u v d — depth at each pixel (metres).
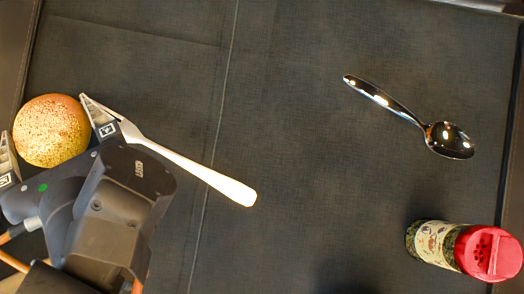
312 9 0.681
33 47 0.665
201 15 0.679
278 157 0.670
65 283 0.380
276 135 0.671
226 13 0.679
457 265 0.558
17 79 0.660
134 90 0.673
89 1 0.679
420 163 0.671
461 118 0.675
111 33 0.677
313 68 0.676
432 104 0.675
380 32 0.680
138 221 0.391
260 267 0.662
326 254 0.664
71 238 0.403
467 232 0.551
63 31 0.676
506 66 0.679
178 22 0.678
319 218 0.666
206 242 0.663
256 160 0.670
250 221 0.665
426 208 0.668
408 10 0.682
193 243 0.663
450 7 0.683
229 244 0.664
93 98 0.672
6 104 0.658
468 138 0.660
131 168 0.426
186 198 0.666
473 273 0.538
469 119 0.675
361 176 0.670
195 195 0.667
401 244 0.665
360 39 0.679
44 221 0.485
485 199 0.669
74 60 0.674
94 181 0.419
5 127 0.656
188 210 0.665
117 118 0.671
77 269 0.411
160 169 0.444
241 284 0.661
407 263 0.664
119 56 0.675
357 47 0.678
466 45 0.680
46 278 0.376
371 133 0.673
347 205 0.668
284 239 0.665
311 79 0.676
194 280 0.661
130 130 0.665
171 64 0.675
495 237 0.540
